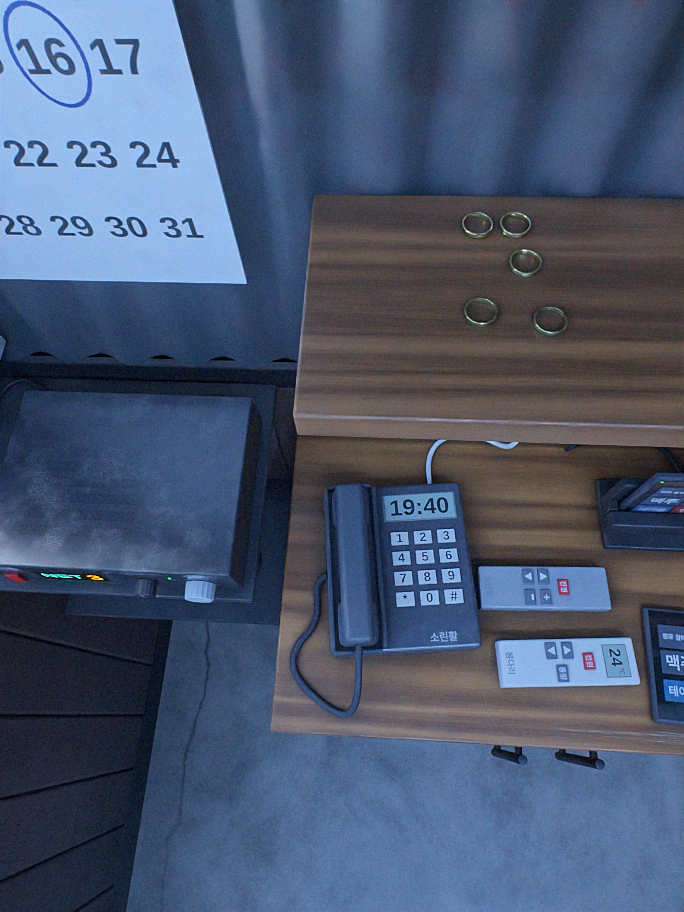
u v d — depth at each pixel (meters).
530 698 0.662
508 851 1.318
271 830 1.348
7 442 0.722
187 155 0.431
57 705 0.974
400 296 0.422
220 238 0.505
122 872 1.267
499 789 1.366
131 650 1.275
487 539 0.736
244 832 1.348
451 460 0.781
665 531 0.707
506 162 0.437
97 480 0.617
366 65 0.380
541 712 0.656
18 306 0.625
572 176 0.446
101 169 0.446
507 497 0.758
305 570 0.728
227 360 0.720
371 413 0.385
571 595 0.686
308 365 0.401
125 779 1.266
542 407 0.382
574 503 0.752
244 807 1.368
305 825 1.350
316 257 0.438
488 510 0.752
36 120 0.411
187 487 0.610
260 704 1.456
